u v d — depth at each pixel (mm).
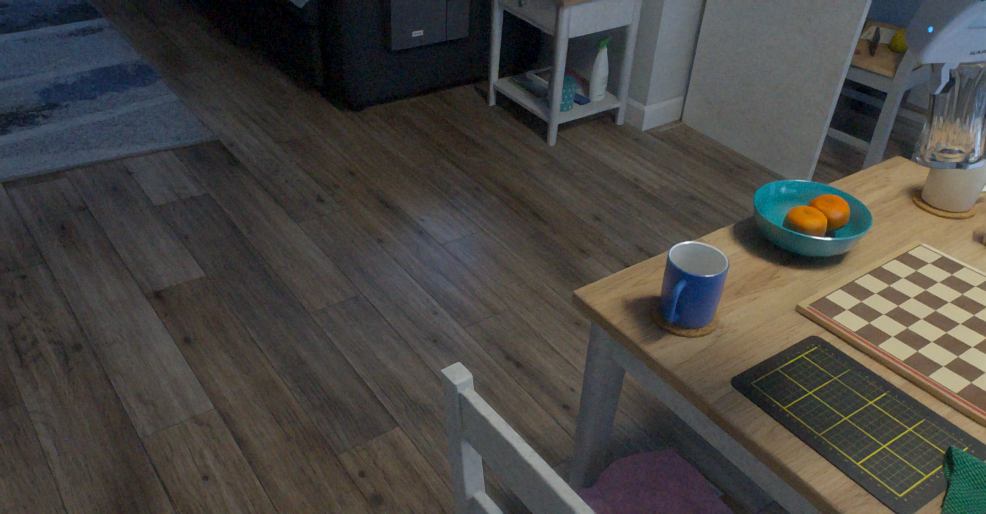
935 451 997
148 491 1780
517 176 2952
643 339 1123
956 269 1290
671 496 1178
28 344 2115
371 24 3047
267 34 3490
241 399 1998
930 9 799
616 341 1204
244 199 2708
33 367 2053
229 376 2057
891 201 1468
